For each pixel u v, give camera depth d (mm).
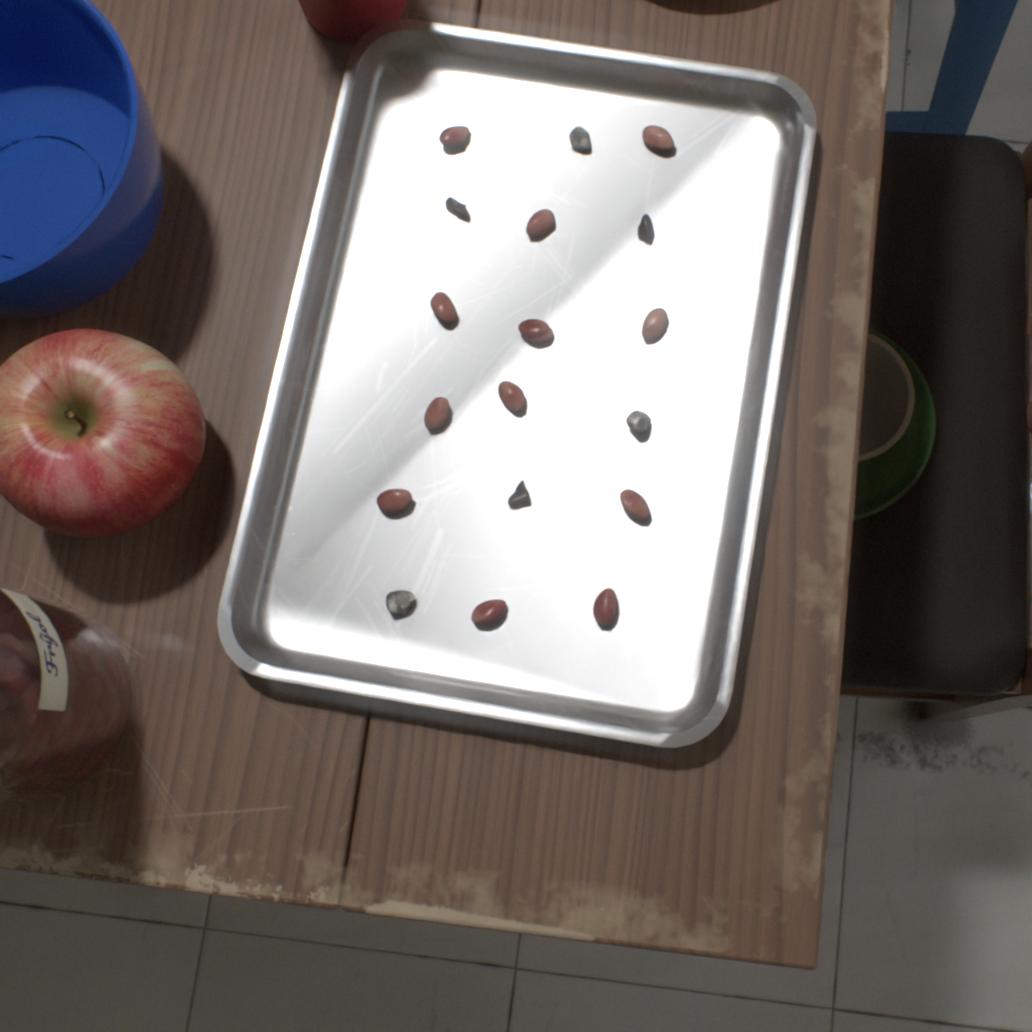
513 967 1179
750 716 483
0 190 512
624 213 523
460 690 479
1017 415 809
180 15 549
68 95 518
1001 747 1214
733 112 531
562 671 484
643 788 478
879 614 779
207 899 1196
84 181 512
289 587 493
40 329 520
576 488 499
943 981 1170
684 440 502
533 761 481
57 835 478
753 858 472
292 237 527
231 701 487
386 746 483
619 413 505
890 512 790
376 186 527
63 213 509
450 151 530
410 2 549
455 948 1183
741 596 474
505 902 470
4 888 1201
